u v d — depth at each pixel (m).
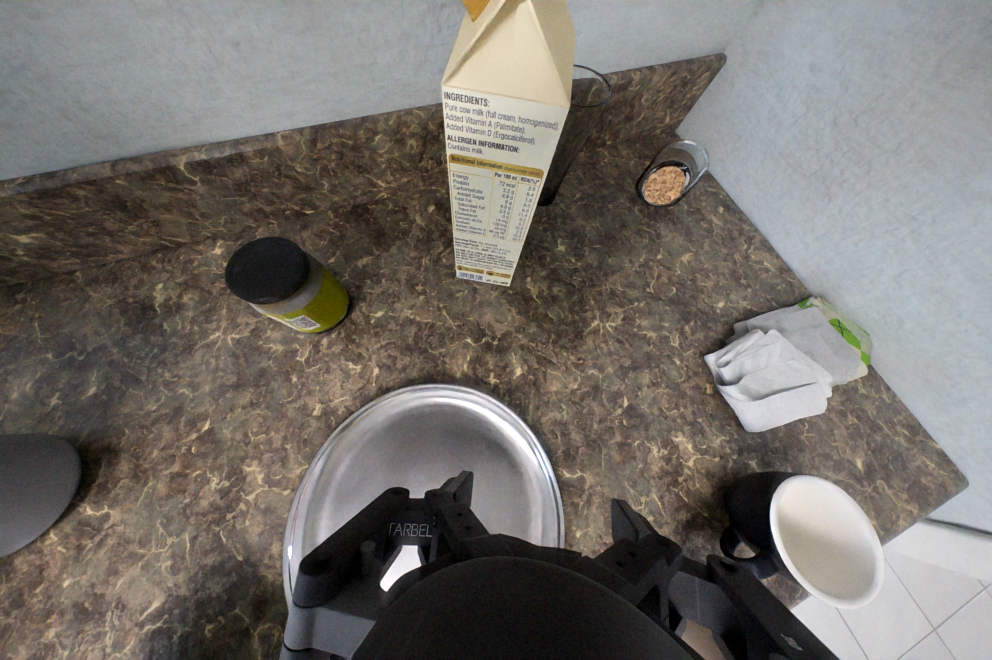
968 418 0.280
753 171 0.378
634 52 0.323
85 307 0.292
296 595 0.068
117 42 0.186
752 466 0.281
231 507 0.240
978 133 0.230
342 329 0.302
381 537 0.095
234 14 0.193
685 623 0.090
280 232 0.339
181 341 0.286
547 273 0.344
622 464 0.273
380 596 0.072
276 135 0.261
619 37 0.301
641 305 0.337
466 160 0.175
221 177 0.270
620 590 0.064
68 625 0.209
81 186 0.236
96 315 0.290
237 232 0.335
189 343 0.286
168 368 0.276
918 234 0.273
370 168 0.317
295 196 0.316
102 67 0.194
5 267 0.273
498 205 0.208
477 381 0.292
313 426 0.267
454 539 0.083
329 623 0.066
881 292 0.307
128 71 0.199
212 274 0.314
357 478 0.253
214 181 0.271
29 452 0.213
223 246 0.327
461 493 0.136
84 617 0.211
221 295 0.306
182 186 0.264
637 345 0.318
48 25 0.171
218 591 0.221
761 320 0.316
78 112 0.209
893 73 0.257
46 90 0.194
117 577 0.220
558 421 0.283
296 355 0.289
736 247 0.378
